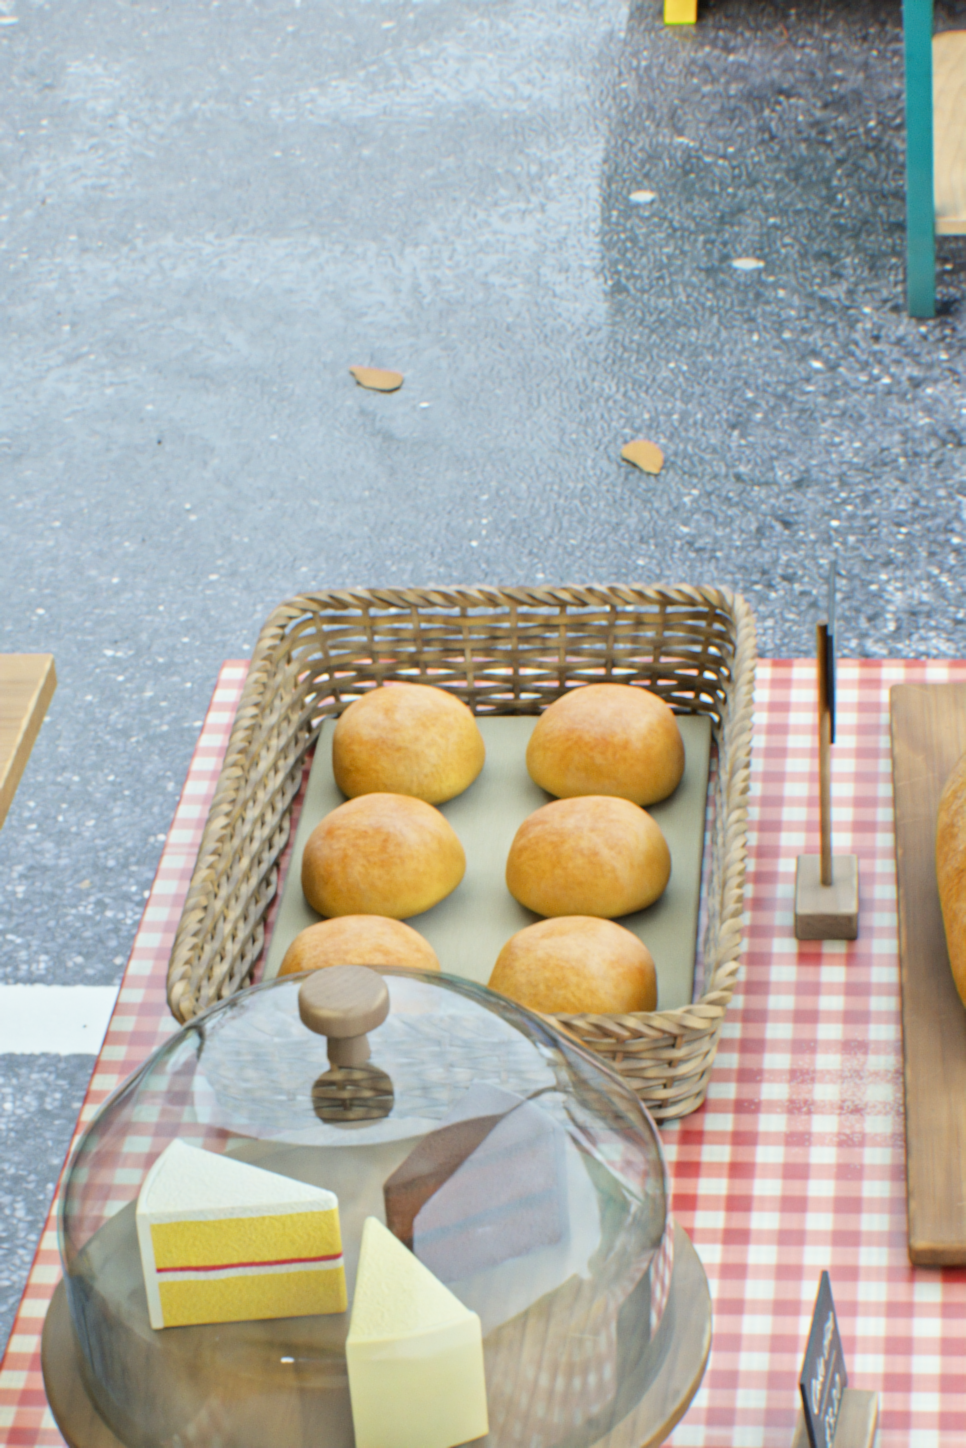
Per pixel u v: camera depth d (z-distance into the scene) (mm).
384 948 1865
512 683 2129
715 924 1887
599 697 2038
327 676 2199
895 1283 1710
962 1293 1701
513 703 2133
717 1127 1817
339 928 1878
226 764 1980
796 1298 1708
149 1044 1912
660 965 1919
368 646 2132
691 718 2113
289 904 1993
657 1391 1551
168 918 2005
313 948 1869
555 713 2040
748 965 1925
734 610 2073
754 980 1914
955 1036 1831
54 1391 1583
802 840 2016
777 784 2064
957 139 4364
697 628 2100
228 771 1973
